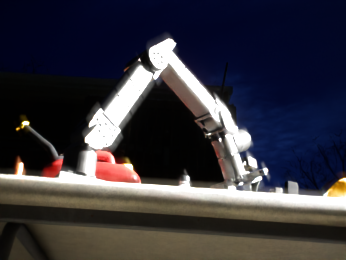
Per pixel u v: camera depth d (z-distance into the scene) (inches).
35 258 39.11
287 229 30.94
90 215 30.20
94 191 29.57
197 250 38.95
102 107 35.46
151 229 30.44
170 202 29.68
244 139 47.69
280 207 30.17
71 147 32.42
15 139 393.30
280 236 30.69
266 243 36.03
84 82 325.91
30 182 29.49
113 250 40.16
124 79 38.20
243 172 45.68
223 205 29.89
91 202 29.41
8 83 326.13
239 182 46.01
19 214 29.84
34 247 36.52
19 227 31.36
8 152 311.37
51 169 46.19
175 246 38.10
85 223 29.95
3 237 30.15
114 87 38.40
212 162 316.13
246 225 30.81
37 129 379.65
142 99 249.10
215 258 41.20
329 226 31.32
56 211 30.14
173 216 30.66
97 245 38.84
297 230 30.97
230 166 45.43
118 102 36.38
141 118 356.25
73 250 40.71
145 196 29.71
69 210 30.24
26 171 381.14
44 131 382.29
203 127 46.75
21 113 357.23
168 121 358.67
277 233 30.74
